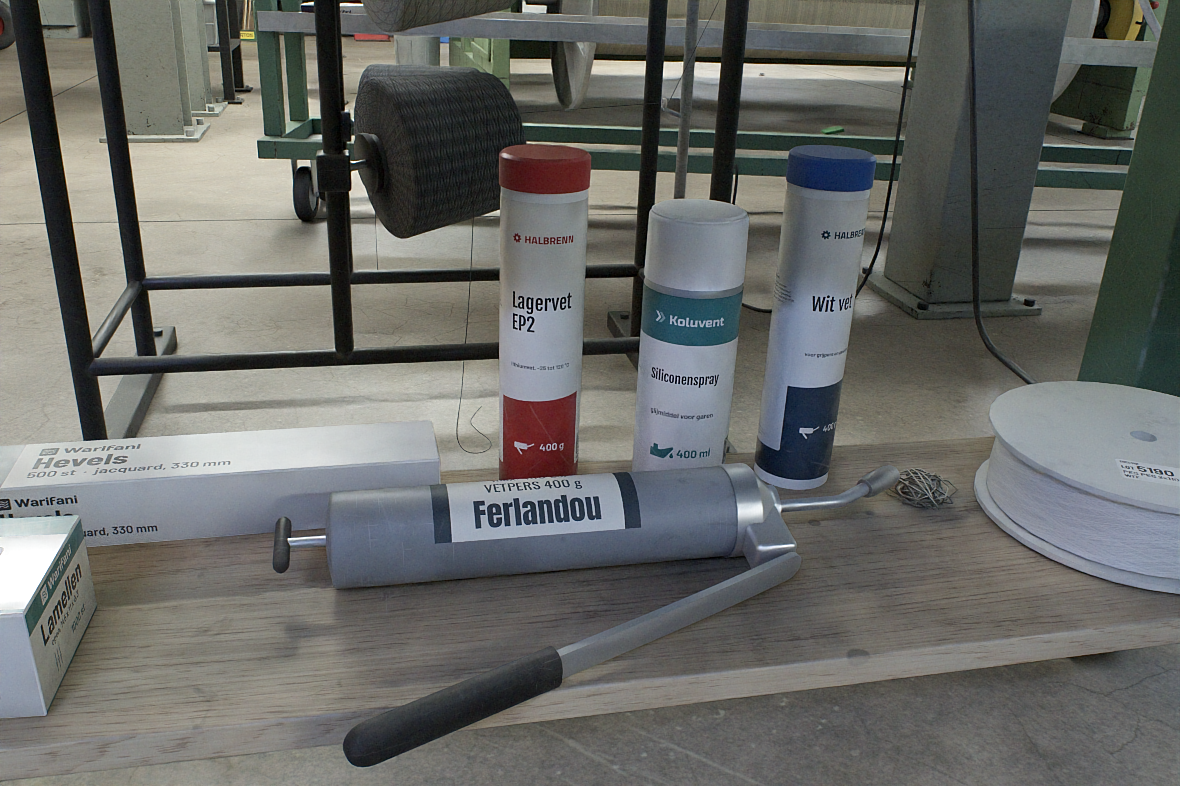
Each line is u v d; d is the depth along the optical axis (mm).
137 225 1384
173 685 506
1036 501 655
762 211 2604
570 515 583
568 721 838
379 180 1106
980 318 1663
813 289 664
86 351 1116
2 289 1807
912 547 655
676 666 535
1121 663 934
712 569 623
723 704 864
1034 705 876
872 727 844
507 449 674
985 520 691
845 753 815
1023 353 1699
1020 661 577
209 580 591
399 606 575
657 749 812
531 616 571
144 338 1439
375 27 2140
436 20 1074
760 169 2229
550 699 516
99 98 4054
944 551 652
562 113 4103
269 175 2788
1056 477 630
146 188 2590
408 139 1055
